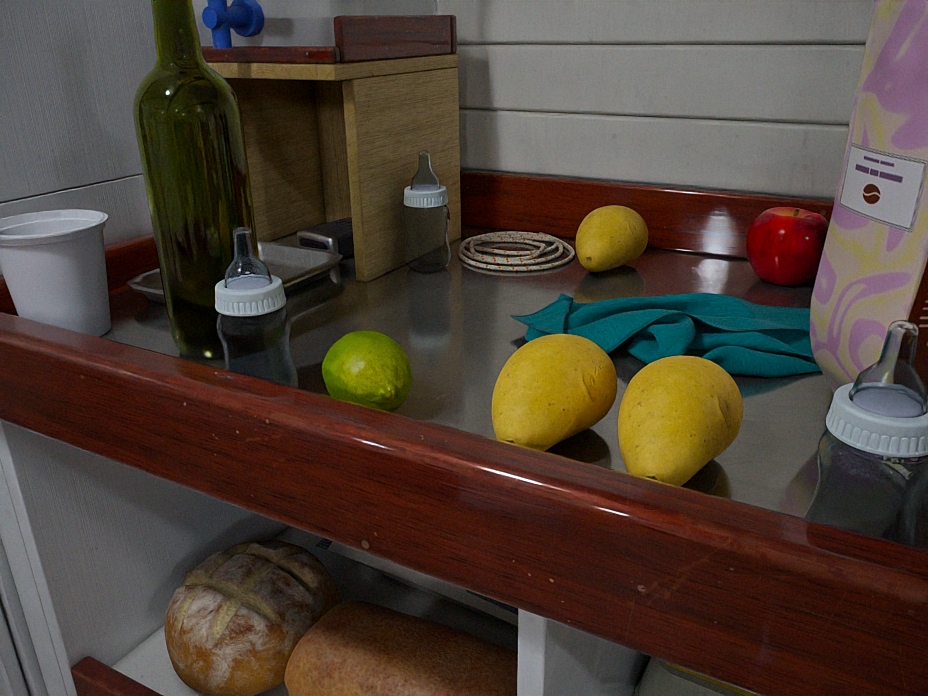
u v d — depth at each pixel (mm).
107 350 534
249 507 494
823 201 790
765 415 517
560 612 396
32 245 605
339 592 930
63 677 795
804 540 330
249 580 804
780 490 436
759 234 745
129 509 812
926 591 303
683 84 827
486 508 395
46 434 586
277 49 715
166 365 509
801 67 768
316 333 666
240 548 863
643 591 366
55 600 753
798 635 334
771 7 763
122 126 791
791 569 325
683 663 369
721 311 652
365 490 435
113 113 779
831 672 332
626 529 358
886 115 395
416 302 735
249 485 485
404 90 790
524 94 917
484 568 411
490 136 957
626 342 637
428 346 636
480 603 864
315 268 773
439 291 764
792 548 327
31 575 748
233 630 762
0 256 615
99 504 778
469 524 405
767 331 620
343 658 676
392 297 749
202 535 913
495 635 861
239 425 469
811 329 481
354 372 490
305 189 984
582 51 867
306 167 979
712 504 355
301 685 680
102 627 808
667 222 872
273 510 482
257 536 1001
